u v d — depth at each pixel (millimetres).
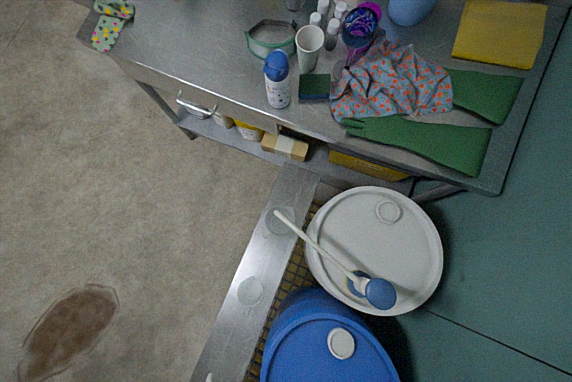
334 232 905
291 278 1576
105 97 1920
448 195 1093
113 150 1833
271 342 870
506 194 794
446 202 1086
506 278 682
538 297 595
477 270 781
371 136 839
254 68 931
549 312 565
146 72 1007
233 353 946
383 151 842
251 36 957
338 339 830
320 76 875
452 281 864
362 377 815
